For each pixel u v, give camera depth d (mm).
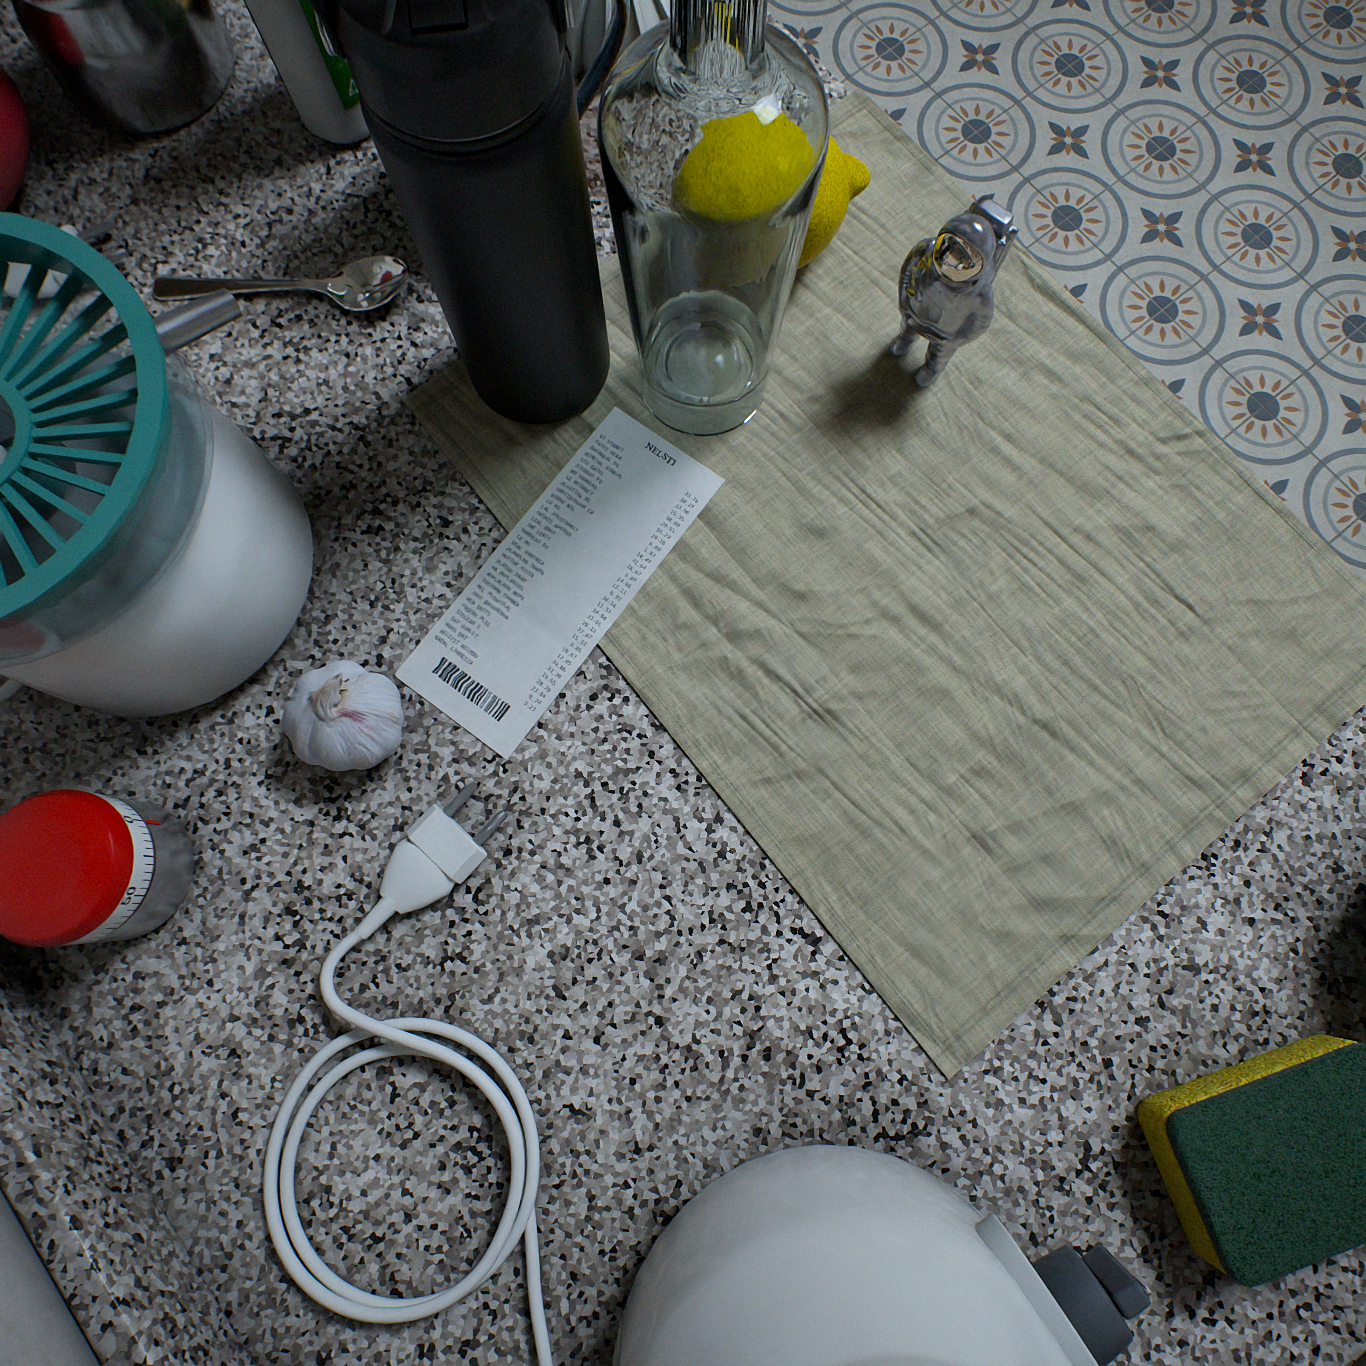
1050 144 1579
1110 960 406
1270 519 453
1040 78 1611
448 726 431
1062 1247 323
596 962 407
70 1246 336
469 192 309
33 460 313
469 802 423
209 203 498
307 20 433
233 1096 394
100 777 426
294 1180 386
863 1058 397
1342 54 1622
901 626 441
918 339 476
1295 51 1623
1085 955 405
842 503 455
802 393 469
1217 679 434
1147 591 444
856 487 457
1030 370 472
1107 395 469
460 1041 394
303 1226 382
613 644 439
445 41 262
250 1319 374
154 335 306
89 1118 381
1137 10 1645
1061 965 404
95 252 314
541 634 441
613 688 435
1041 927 408
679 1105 393
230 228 494
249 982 405
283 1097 394
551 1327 374
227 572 371
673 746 429
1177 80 1609
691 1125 391
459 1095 394
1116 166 1568
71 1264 335
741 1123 391
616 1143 390
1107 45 1627
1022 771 424
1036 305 481
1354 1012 401
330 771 426
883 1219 307
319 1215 383
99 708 406
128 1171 380
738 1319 280
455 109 279
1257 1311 375
